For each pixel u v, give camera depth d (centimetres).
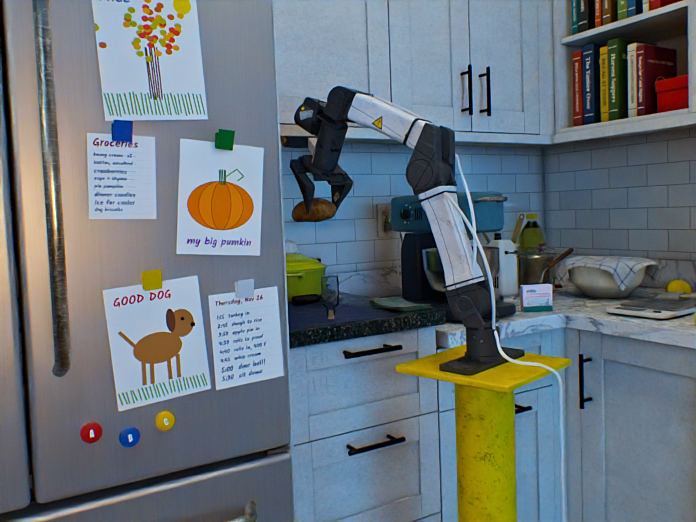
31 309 99.0
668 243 216.4
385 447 150.4
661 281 218.3
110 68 103.6
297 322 145.3
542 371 112.5
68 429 102.1
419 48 186.6
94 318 103.7
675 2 187.1
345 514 146.2
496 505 116.4
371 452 148.4
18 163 97.6
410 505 154.6
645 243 223.8
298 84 167.0
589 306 186.0
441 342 157.7
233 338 115.6
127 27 104.7
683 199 211.0
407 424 153.5
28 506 103.7
